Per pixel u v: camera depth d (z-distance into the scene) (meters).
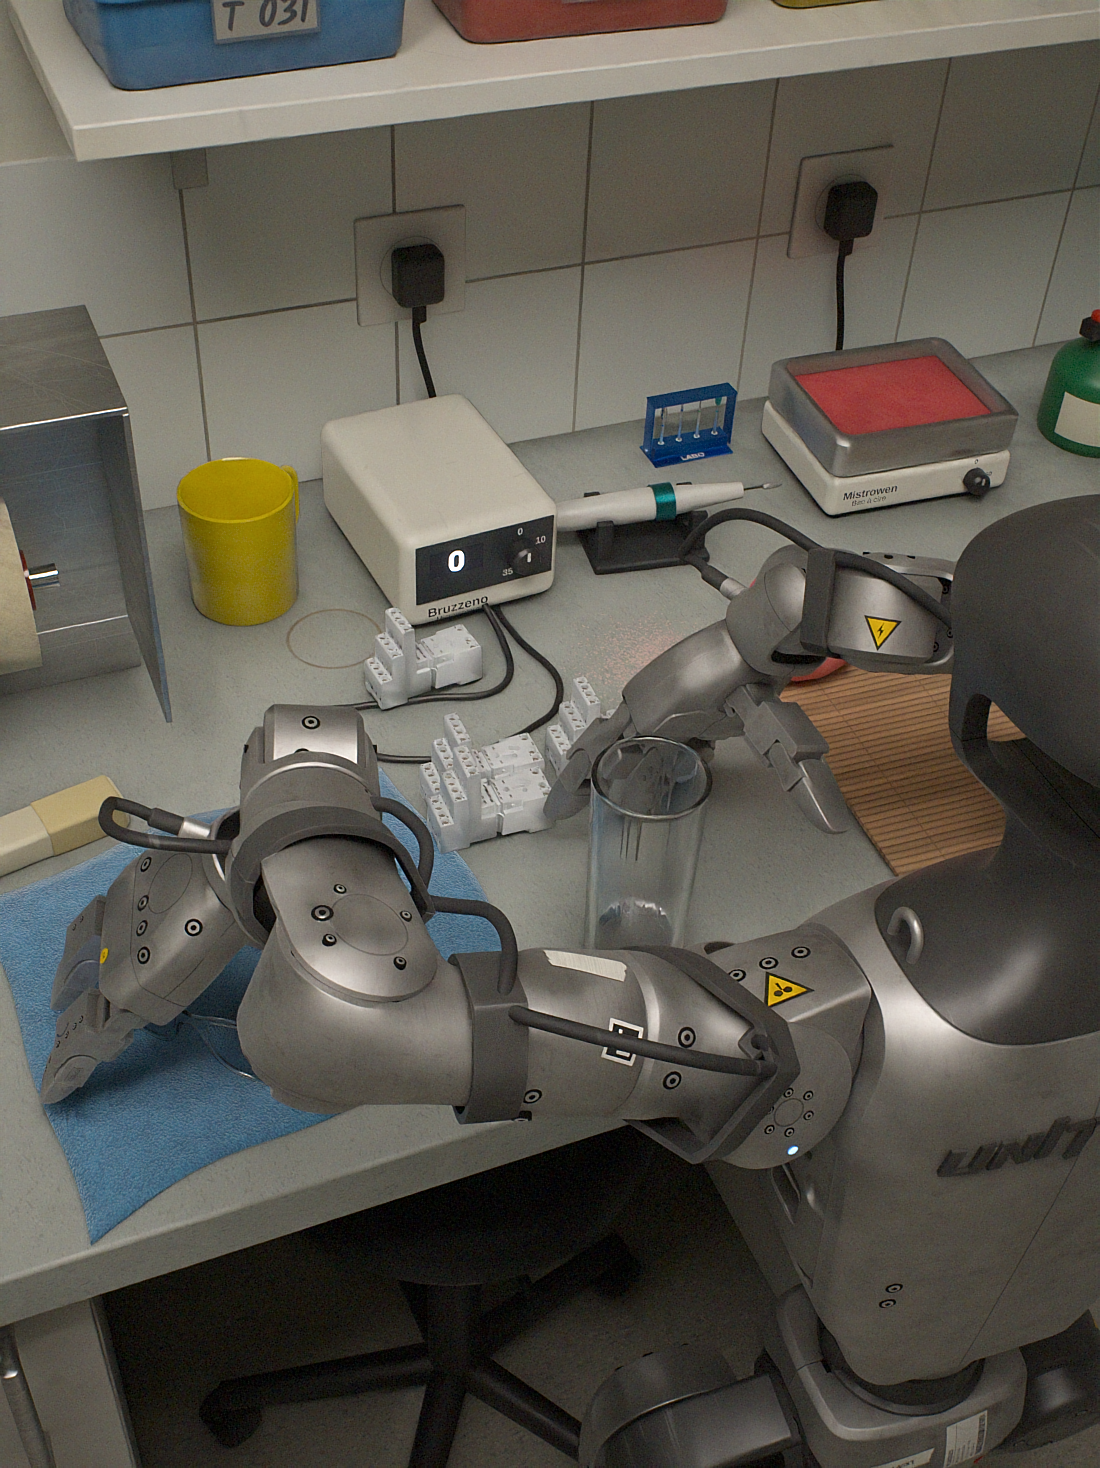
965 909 0.729
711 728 0.970
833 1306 0.825
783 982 0.720
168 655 1.189
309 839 0.676
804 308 1.431
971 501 1.373
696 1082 0.690
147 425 1.267
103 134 0.903
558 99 0.990
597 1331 1.816
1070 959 0.702
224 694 1.162
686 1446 0.997
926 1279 0.801
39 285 1.167
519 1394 1.651
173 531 1.296
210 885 0.803
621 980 0.683
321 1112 0.660
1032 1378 1.052
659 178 1.299
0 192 1.117
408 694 1.154
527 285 1.314
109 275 1.181
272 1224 0.894
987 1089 0.707
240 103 0.927
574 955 0.687
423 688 1.157
